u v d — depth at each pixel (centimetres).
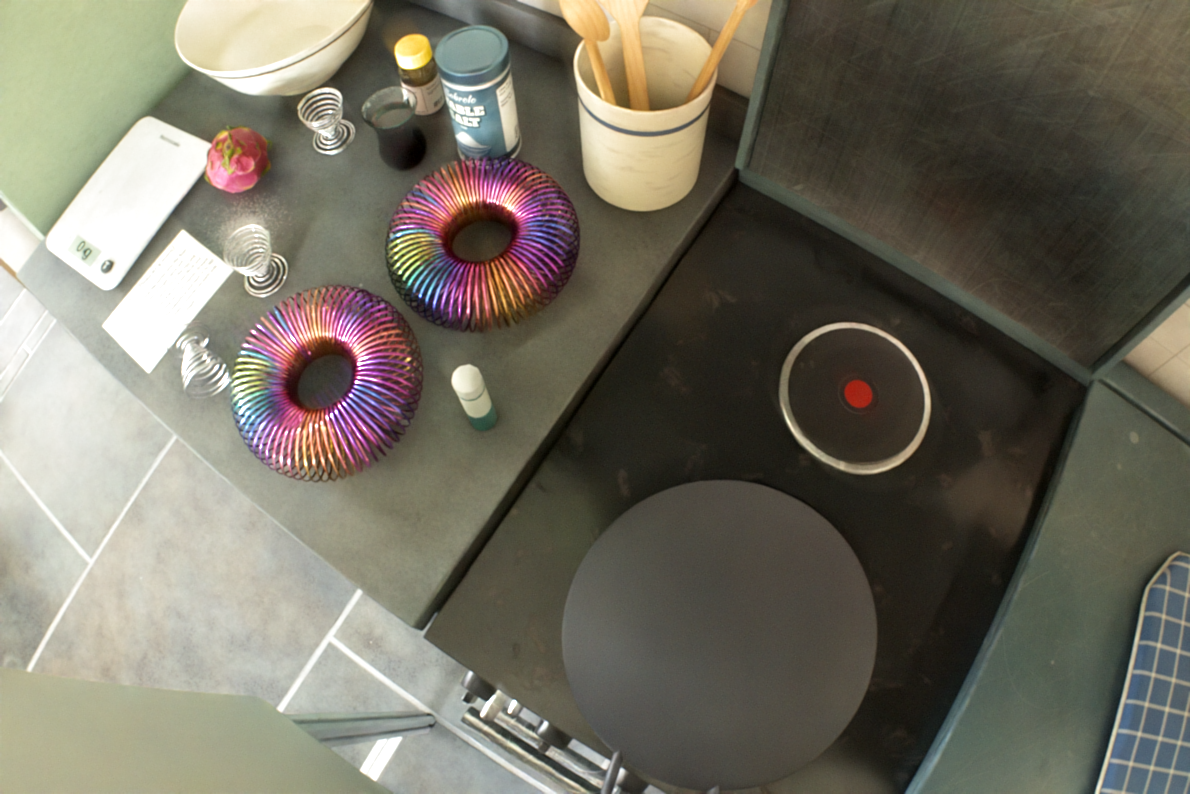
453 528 69.6
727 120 83.3
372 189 83.4
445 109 87.6
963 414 76.0
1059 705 61.7
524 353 75.9
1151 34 41.6
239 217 82.5
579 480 73.8
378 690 148.3
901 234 75.0
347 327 69.9
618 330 76.9
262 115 88.3
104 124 84.2
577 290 78.4
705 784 61.7
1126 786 55.8
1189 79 42.0
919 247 74.8
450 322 72.5
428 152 85.2
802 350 77.7
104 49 77.4
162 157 84.3
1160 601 62.4
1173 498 68.9
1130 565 66.4
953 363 78.1
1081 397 76.6
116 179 83.4
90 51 75.6
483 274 71.4
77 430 168.7
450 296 78.0
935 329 79.5
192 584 155.5
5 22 61.5
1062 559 67.0
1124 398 73.8
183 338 72.3
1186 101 43.5
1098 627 64.3
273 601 154.7
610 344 76.6
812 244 83.3
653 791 141.1
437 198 74.9
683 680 65.2
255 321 77.5
